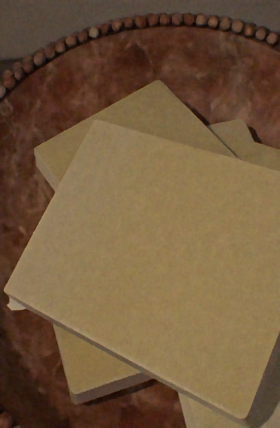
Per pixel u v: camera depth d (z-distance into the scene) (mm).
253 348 358
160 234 419
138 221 431
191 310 384
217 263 393
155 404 497
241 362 356
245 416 341
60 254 443
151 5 686
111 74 633
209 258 397
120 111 552
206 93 645
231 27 610
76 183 469
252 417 352
